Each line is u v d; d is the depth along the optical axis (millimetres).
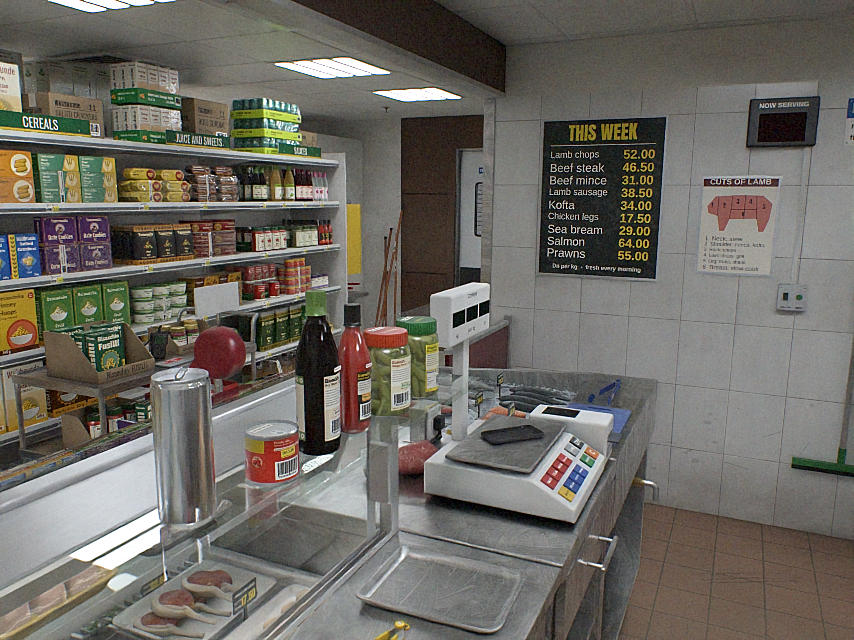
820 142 3058
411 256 7130
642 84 3330
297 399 897
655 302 3461
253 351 3410
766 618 2645
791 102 3035
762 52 3101
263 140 4459
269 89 5145
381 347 1044
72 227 3196
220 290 1684
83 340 2745
